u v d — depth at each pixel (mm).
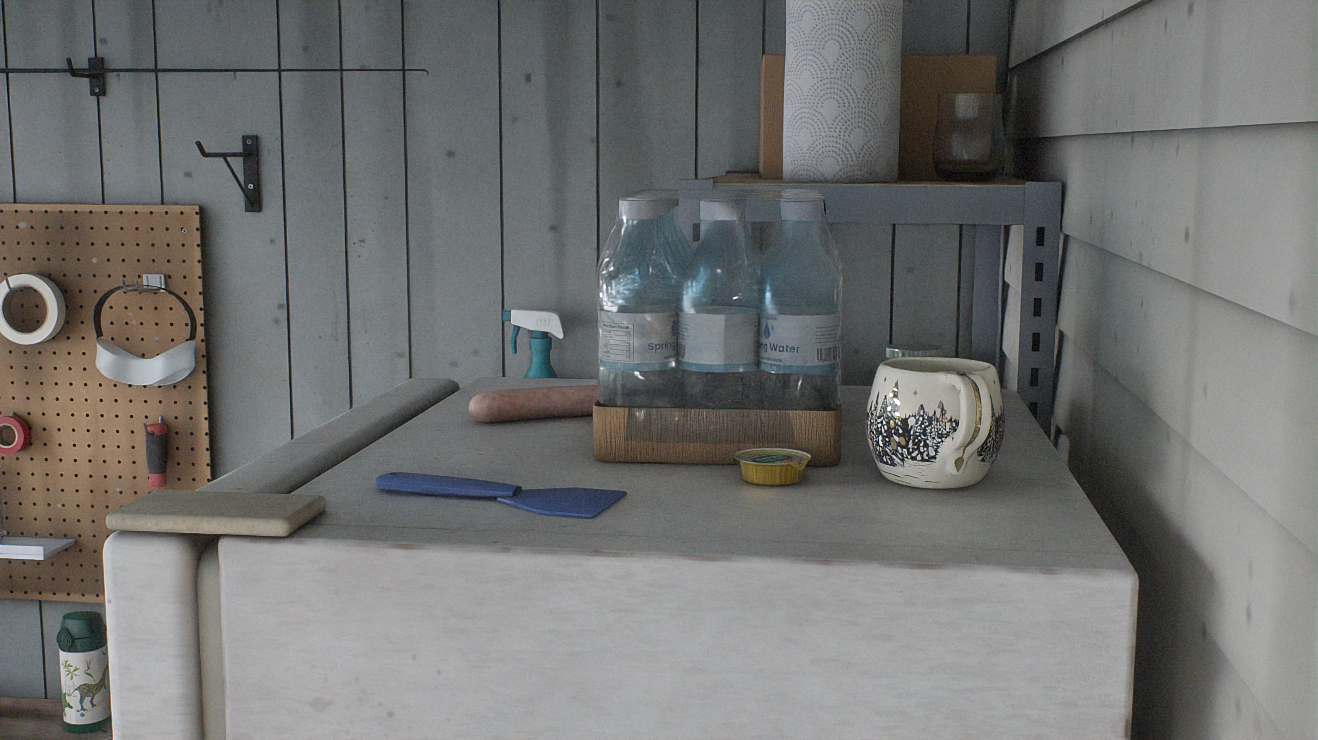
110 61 2346
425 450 1214
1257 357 831
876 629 899
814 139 1646
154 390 2395
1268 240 802
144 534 960
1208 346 942
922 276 2237
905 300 2246
